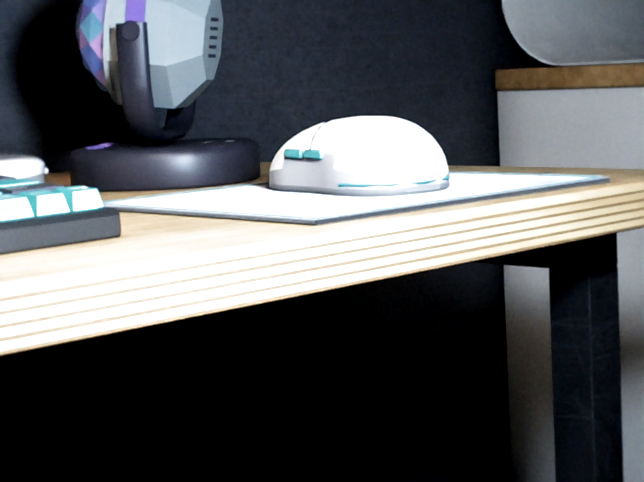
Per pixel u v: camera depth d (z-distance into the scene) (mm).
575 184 778
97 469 1179
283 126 1303
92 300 541
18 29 1107
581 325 854
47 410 1025
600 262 853
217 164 910
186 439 1149
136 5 902
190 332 1132
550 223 735
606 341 861
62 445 1036
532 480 1533
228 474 1278
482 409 1520
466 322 1495
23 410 1011
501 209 708
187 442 1148
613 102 1402
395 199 730
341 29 1348
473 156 1490
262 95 1284
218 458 1158
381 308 1405
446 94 1456
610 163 1413
